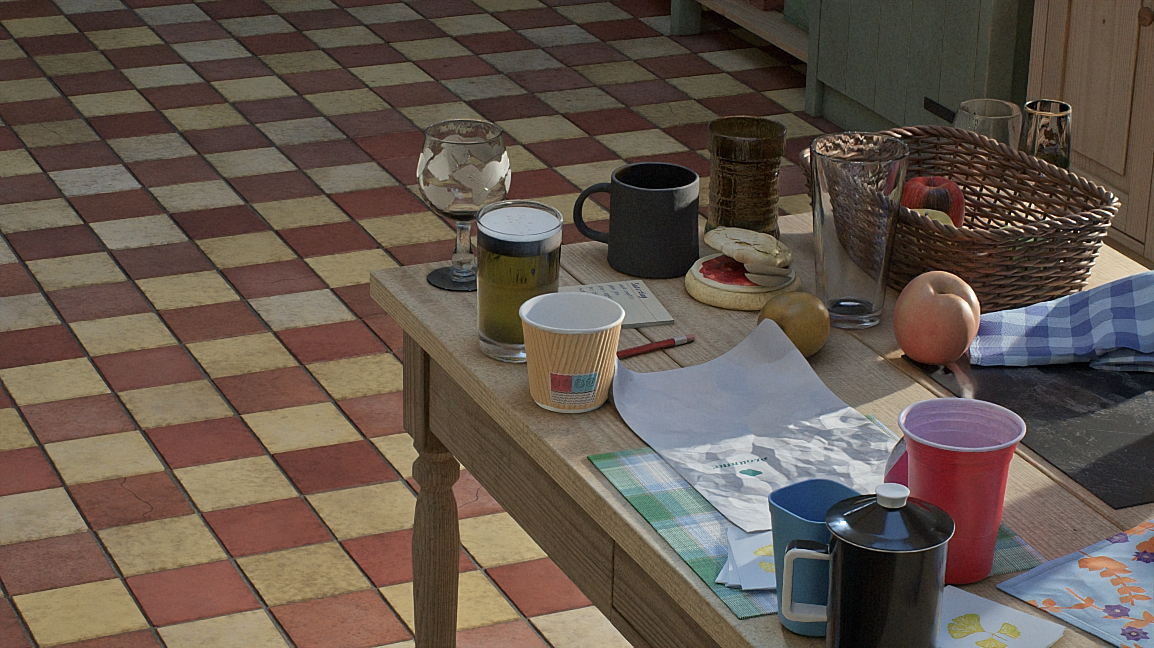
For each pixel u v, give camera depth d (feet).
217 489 13.109
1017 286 8.415
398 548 12.573
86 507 12.896
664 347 8.139
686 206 8.631
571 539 7.710
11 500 12.947
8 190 17.030
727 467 7.356
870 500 6.214
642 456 7.419
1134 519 7.135
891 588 6.122
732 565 6.806
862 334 8.286
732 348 8.160
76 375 14.354
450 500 8.872
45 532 12.643
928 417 6.826
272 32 20.446
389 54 19.979
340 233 16.440
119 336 14.861
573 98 19.071
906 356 8.113
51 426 13.748
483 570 12.410
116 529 12.690
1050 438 7.585
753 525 7.005
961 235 8.218
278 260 16.011
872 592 6.135
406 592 12.173
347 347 14.786
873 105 17.996
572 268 8.752
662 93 19.223
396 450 13.570
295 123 18.408
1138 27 15.432
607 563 7.491
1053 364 8.081
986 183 9.036
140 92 19.002
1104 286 8.306
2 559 12.383
